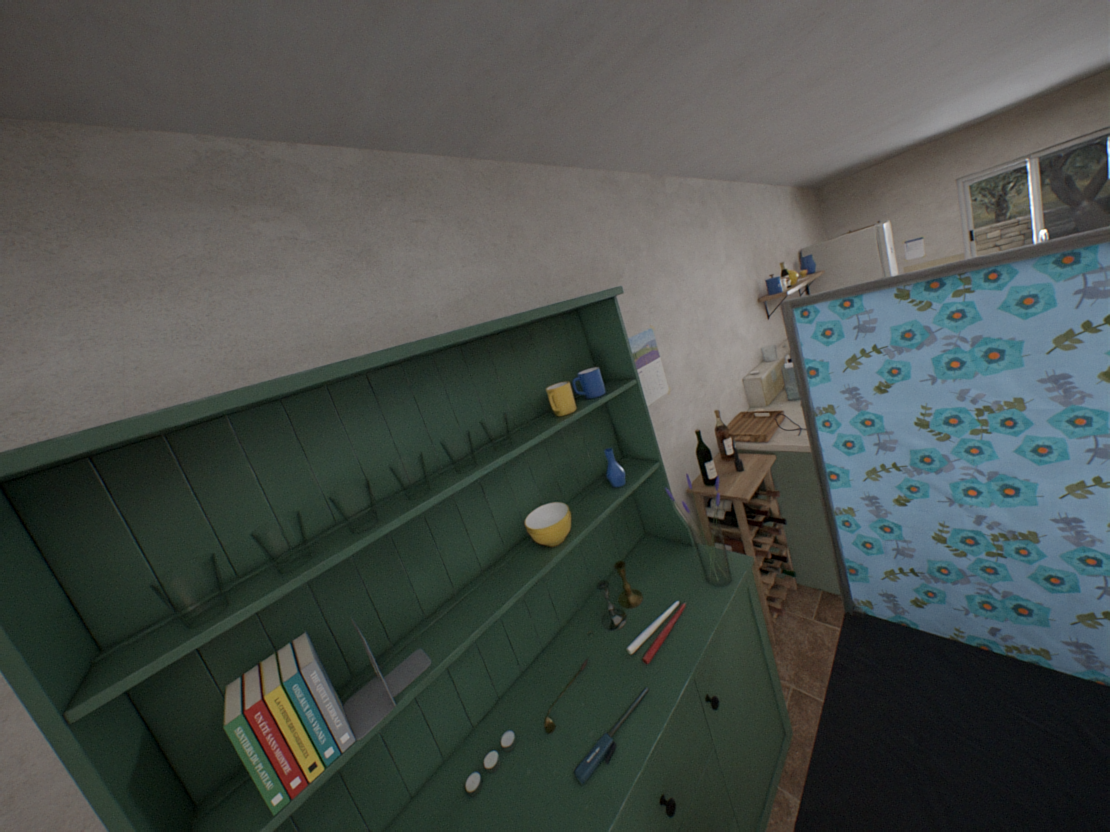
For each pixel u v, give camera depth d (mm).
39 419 608
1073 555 674
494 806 841
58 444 473
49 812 583
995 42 1675
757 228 3022
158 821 559
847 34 1198
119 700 602
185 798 652
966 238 3958
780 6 956
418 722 933
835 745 737
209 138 782
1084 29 1886
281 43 636
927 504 799
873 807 644
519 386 1235
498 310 1238
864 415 824
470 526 1073
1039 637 744
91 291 657
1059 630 720
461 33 730
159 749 645
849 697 805
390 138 983
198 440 711
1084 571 671
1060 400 624
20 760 570
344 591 850
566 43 846
